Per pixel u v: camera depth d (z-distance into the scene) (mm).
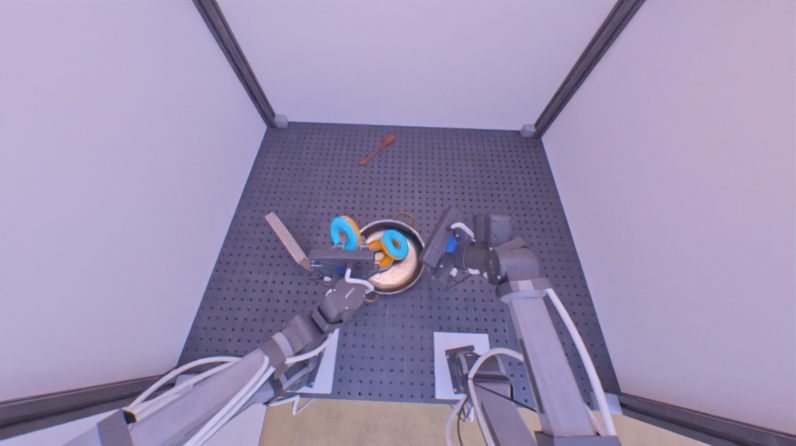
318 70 789
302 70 791
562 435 231
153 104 519
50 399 351
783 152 356
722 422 380
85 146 409
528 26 656
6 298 332
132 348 497
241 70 758
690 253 462
